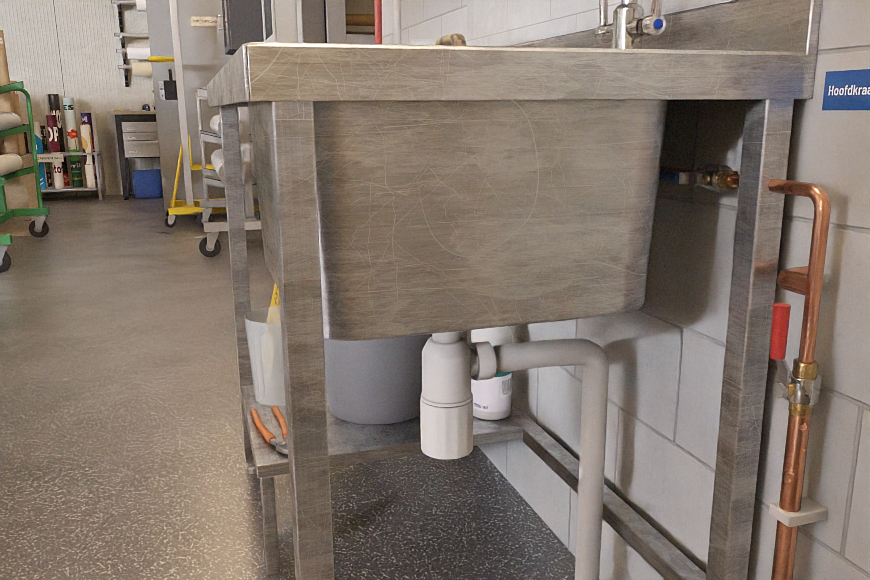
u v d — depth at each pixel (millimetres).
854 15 767
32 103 7558
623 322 1233
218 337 2916
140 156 7458
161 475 1814
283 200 676
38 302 3475
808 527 882
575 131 789
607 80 745
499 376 1531
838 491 835
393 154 736
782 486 847
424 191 756
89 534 1563
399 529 1572
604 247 837
